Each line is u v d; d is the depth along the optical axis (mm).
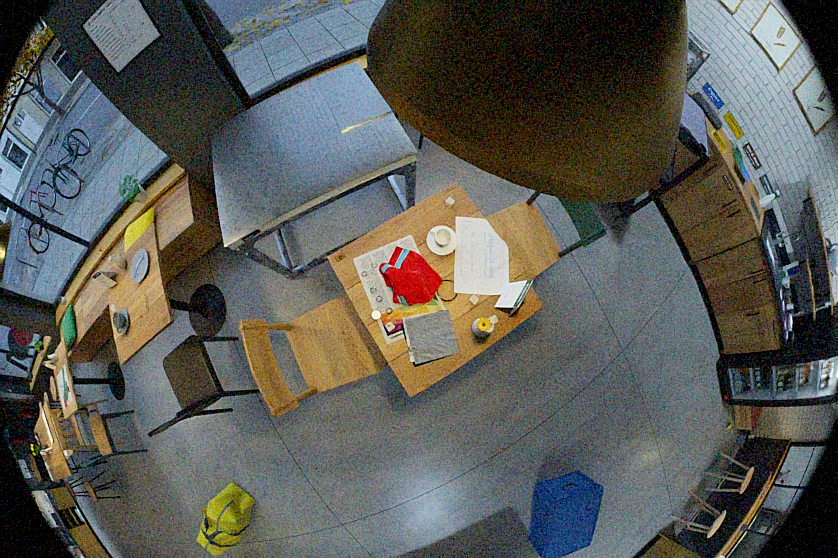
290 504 1343
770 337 881
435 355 939
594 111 86
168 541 979
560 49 74
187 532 1097
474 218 1068
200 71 947
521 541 1271
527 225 1366
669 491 1251
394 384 1599
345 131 1110
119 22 333
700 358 1592
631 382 1578
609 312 1713
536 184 119
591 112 87
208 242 1646
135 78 665
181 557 932
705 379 1534
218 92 1144
